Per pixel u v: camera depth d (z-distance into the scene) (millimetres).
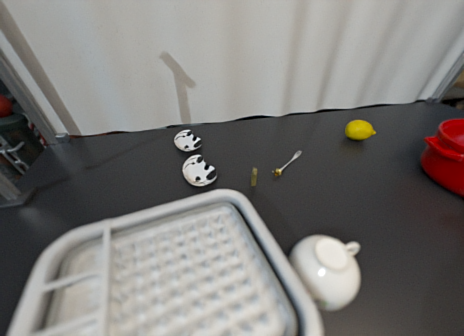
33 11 529
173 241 377
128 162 626
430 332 310
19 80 584
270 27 688
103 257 319
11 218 458
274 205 501
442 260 397
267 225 455
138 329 249
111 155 653
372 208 497
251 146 707
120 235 362
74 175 574
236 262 349
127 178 568
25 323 250
